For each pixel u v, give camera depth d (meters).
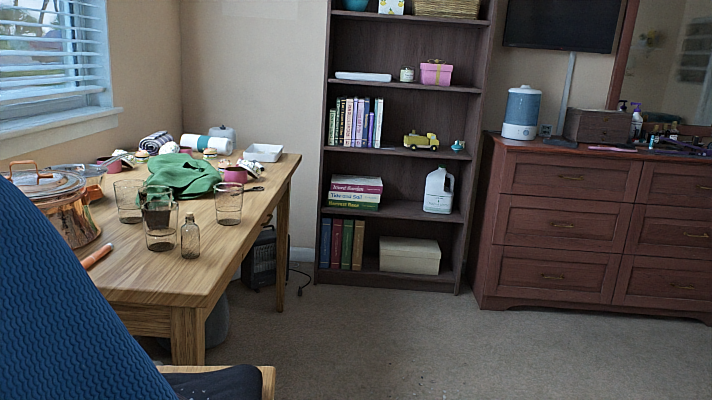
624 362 2.207
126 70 2.119
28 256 0.303
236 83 2.757
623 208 2.394
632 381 2.075
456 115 2.743
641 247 2.445
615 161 2.333
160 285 0.972
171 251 1.132
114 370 0.327
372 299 2.615
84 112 1.832
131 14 2.127
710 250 2.439
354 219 2.925
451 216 2.647
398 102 2.733
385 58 2.672
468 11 2.548
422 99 2.725
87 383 0.310
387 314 2.474
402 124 2.765
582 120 2.493
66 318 0.313
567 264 2.486
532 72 2.696
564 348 2.284
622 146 2.354
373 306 2.543
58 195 1.068
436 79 2.491
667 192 2.376
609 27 2.545
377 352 2.152
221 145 2.118
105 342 0.329
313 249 3.007
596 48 2.575
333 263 2.723
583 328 2.473
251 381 0.685
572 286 2.516
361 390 1.902
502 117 2.766
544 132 2.656
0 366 0.257
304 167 2.876
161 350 2.060
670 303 2.522
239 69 2.736
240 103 2.786
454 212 2.720
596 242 2.445
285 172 1.930
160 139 2.077
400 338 2.272
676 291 2.504
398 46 2.653
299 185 2.906
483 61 2.437
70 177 1.182
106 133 1.992
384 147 2.594
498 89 2.725
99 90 1.945
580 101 2.730
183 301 0.956
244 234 1.265
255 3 2.640
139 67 2.237
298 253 3.010
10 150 1.436
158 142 2.039
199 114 2.810
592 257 2.467
